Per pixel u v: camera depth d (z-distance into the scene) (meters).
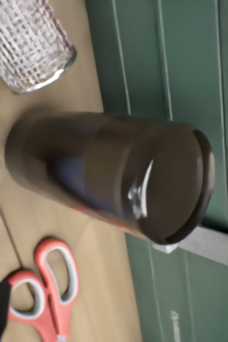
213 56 0.271
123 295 0.442
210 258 0.330
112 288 0.427
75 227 0.374
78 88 0.348
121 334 0.452
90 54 0.350
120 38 0.323
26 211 0.332
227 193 0.309
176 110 0.311
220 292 0.355
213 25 0.263
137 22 0.305
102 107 0.371
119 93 0.348
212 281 0.357
